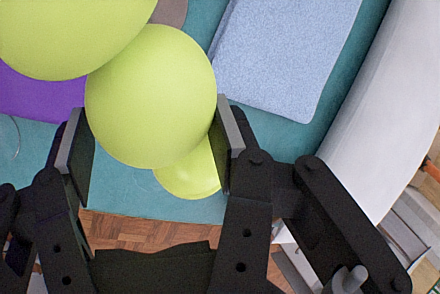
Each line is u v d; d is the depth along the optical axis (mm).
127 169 377
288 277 1277
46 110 233
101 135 95
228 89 353
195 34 326
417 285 1108
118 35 65
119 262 63
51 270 51
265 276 57
